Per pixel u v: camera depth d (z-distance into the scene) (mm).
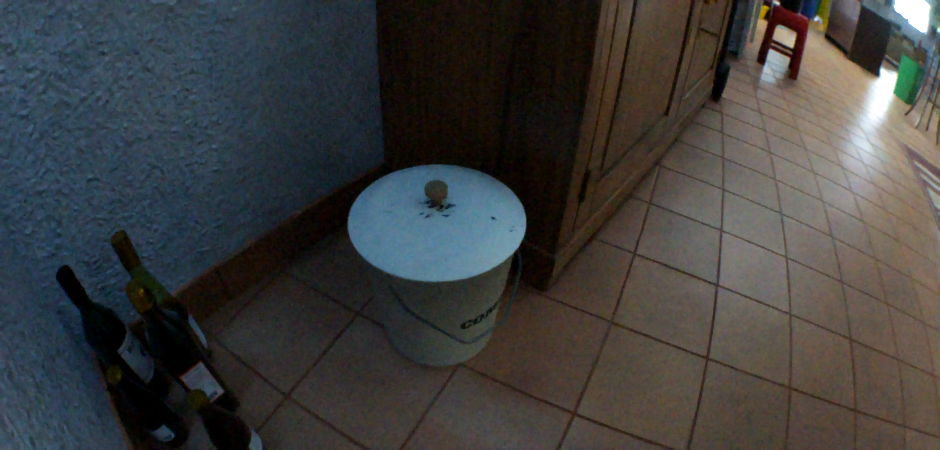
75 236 449
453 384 667
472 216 571
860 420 552
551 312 780
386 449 577
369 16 727
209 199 642
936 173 1507
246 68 590
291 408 611
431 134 791
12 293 289
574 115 578
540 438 600
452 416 625
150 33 431
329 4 649
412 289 536
